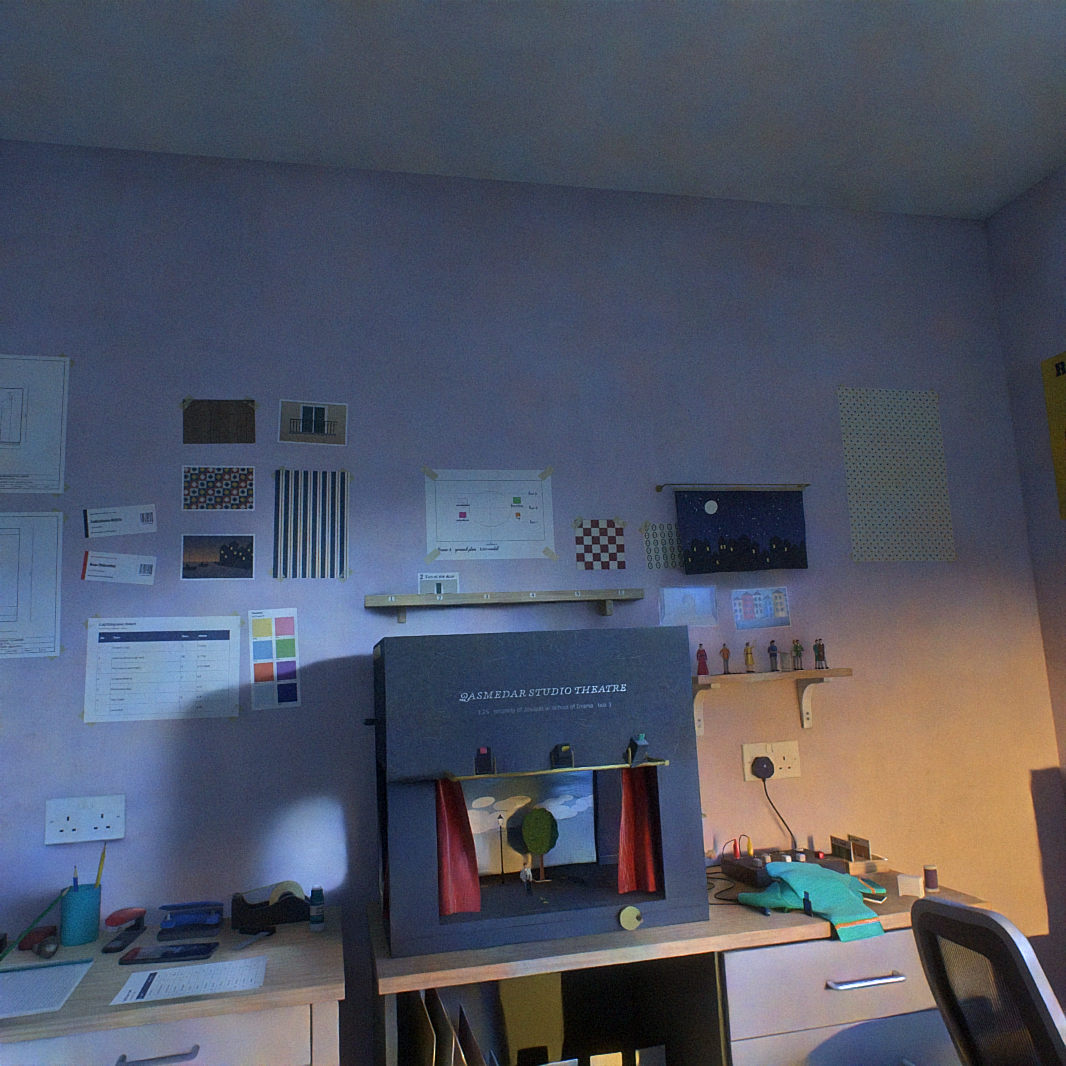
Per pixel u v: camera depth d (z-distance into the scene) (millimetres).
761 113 1964
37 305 1883
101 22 1604
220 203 2008
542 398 2109
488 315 2112
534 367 2117
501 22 1653
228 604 1872
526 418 2091
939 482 2320
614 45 1728
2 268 1879
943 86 1902
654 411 2170
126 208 1958
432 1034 1421
